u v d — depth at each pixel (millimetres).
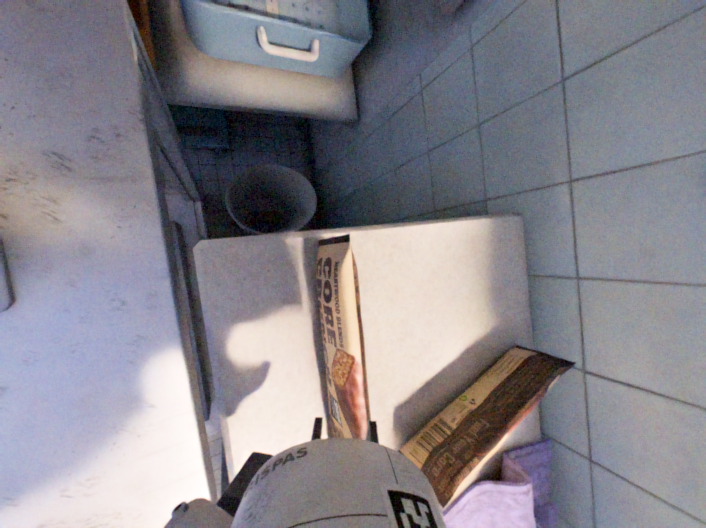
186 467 223
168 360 217
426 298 260
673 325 242
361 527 74
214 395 786
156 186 217
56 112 188
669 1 219
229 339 184
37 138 184
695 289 228
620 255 269
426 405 259
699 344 230
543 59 306
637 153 248
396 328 244
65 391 190
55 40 188
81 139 194
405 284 249
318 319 212
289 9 583
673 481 255
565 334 324
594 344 299
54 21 188
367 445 102
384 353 238
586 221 291
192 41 504
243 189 849
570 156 296
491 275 301
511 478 291
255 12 553
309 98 638
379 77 603
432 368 263
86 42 195
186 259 750
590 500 323
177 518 100
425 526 80
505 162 363
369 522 75
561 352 331
